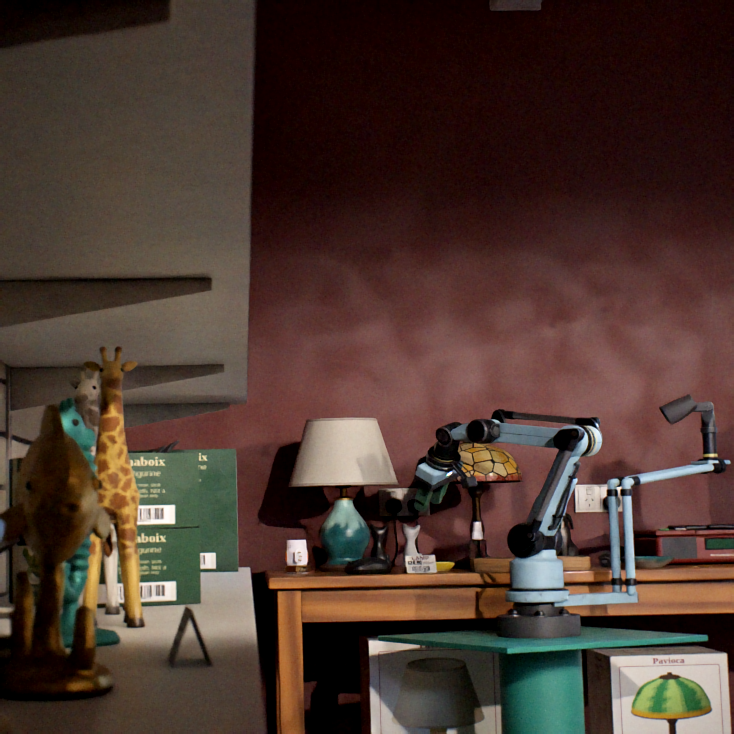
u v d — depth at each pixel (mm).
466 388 4366
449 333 4384
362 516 4309
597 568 3877
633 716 3835
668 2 4535
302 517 4302
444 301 4395
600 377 4386
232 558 3039
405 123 4457
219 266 1451
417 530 4134
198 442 4316
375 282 4394
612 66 4504
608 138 4476
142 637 1455
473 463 4042
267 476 4312
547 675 3490
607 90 4494
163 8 685
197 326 1913
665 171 4470
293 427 4333
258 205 4409
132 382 2400
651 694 3845
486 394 4367
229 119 910
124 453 1609
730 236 4454
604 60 4505
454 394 4363
